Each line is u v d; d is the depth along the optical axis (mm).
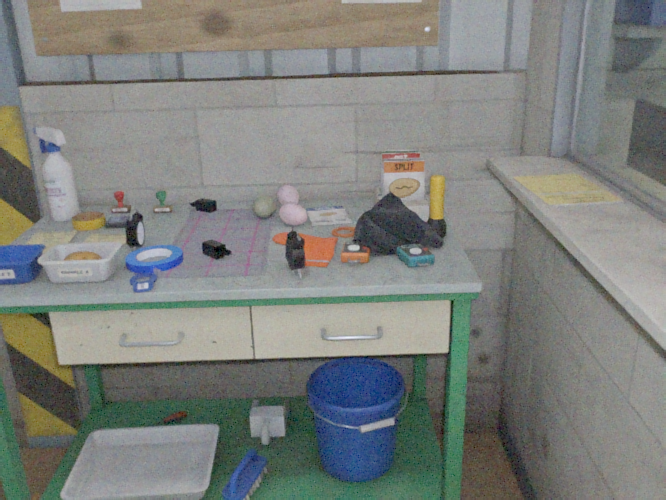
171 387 2138
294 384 2142
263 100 1808
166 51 1744
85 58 1843
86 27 1718
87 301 1316
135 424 1992
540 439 1769
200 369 2115
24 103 1799
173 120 1824
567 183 1375
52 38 1727
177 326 1365
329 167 1881
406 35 1741
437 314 1367
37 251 1393
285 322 1367
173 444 1893
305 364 2116
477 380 2150
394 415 1695
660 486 1122
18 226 1920
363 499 1672
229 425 1976
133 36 1729
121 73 1833
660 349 1108
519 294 1926
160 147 1850
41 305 1319
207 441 1902
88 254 1379
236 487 1662
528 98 1786
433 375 2140
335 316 1364
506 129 1851
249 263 1441
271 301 1330
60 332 1365
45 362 2087
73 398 2138
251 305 1332
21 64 1805
